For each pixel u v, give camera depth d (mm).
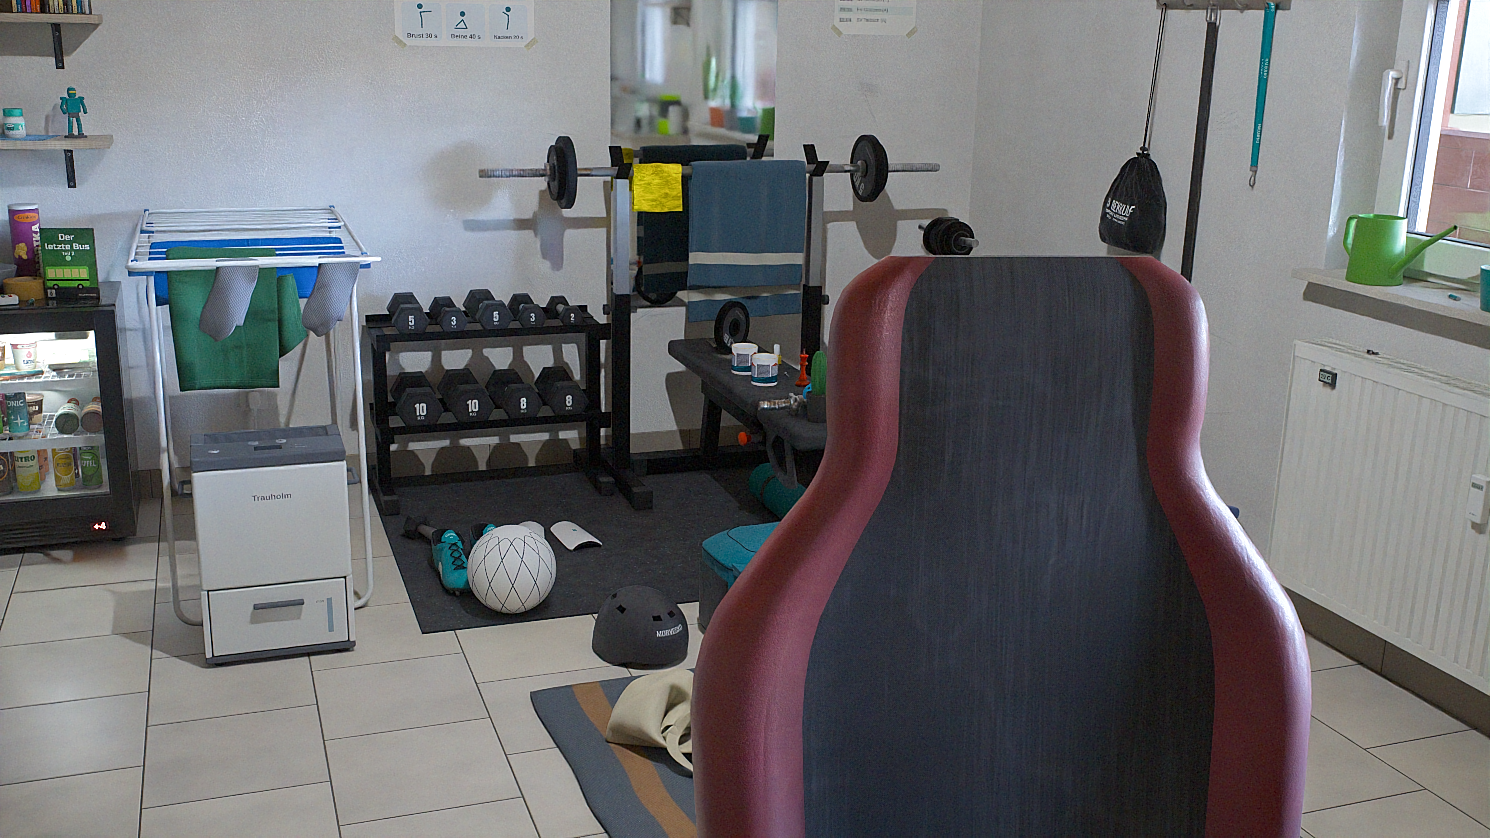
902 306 1038
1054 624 1098
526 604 3567
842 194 4963
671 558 4028
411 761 2920
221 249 3538
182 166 4228
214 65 4188
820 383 3755
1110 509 1089
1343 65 3413
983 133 5013
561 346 4761
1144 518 1096
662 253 4791
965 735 1100
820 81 4830
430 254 4538
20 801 2740
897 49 4895
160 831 2652
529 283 4670
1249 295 3780
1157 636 1112
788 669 1063
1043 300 1050
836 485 1056
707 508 4444
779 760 1066
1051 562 1090
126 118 4145
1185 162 3989
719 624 1067
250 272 3256
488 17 4413
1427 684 3292
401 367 4599
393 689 3227
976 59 5004
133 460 4140
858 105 4899
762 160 4531
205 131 4225
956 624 1087
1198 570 1108
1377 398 3211
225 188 4284
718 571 3419
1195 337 1064
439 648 3439
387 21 4318
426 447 4693
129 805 2735
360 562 3960
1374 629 3268
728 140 4768
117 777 2833
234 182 4288
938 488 1066
